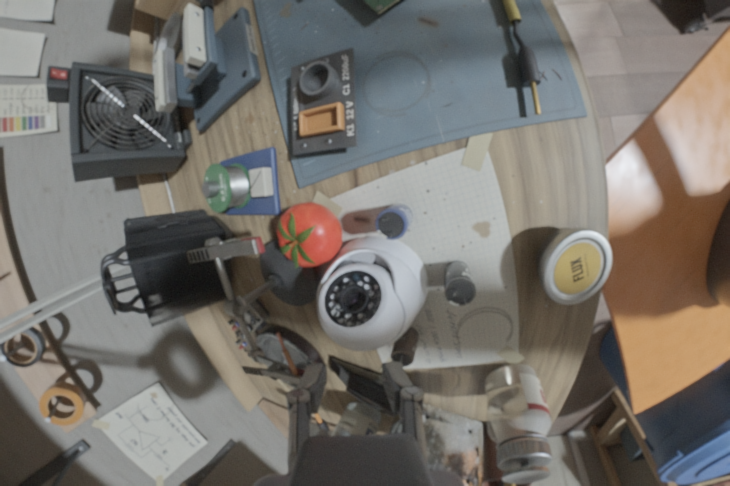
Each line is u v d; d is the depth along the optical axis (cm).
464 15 8.9
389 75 12.7
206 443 26.8
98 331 18.3
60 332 12.9
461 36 9.7
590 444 62.5
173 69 14.7
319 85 13.8
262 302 27.1
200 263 22.1
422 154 14.1
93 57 14.7
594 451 56.2
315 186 18.4
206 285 24.7
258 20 14.5
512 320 14.5
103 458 10.7
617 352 50.1
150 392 22.4
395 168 15.2
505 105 10.3
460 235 14.6
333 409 30.1
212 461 26.0
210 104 19.1
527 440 8.4
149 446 17.9
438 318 17.3
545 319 13.2
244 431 36.2
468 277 12.5
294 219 14.9
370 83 13.4
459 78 11.0
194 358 32.7
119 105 15.5
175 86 15.4
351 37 12.5
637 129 9.1
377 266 14.7
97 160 13.0
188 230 20.6
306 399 8.0
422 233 15.8
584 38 34.4
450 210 14.4
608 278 14.3
